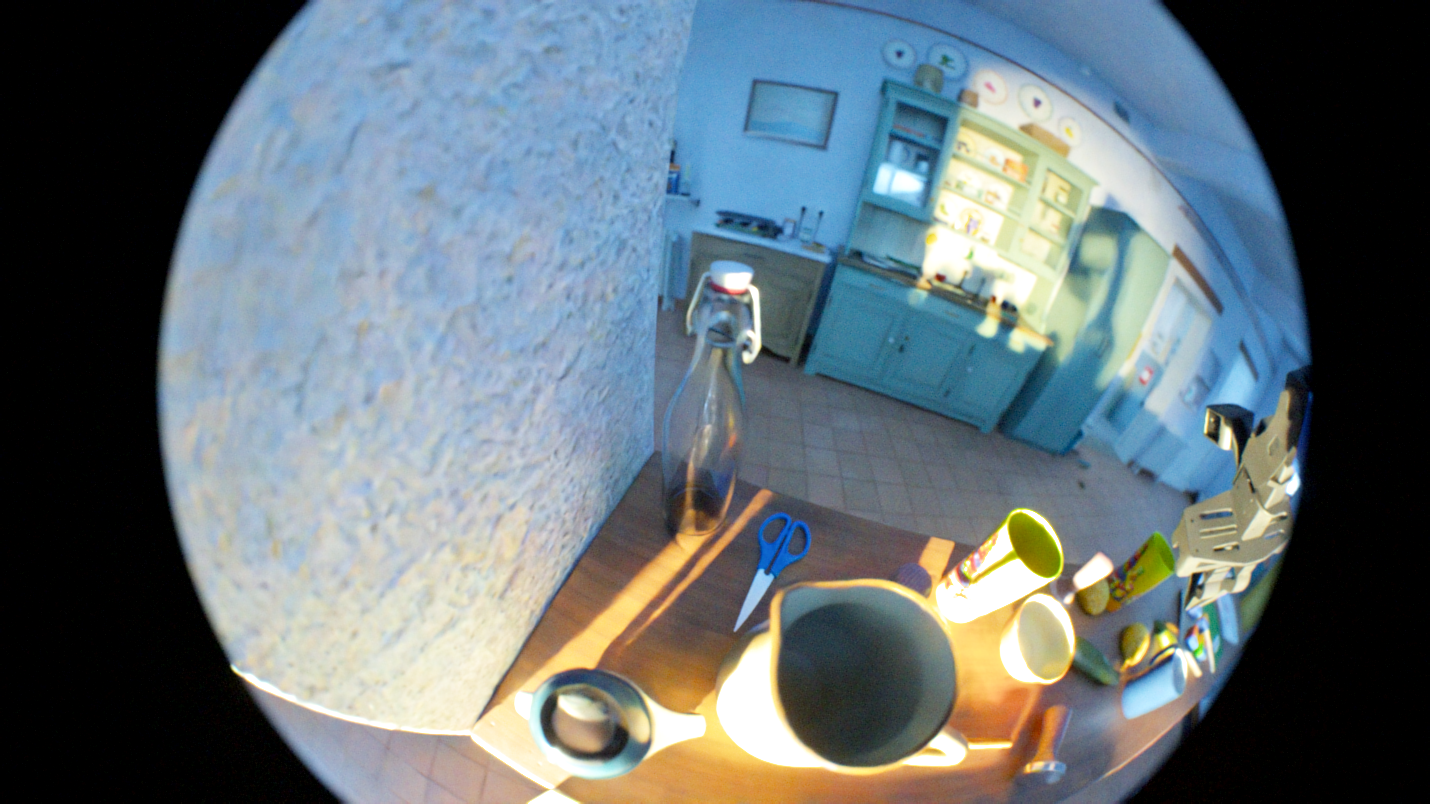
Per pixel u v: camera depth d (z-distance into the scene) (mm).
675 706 185
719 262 195
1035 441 2069
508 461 162
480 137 82
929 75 1253
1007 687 183
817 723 171
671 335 2580
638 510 332
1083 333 1528
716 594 273
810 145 1942
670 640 231
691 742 161
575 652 204
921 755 92
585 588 253
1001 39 983
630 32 114
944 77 1348
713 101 1934
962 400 2145
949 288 1842
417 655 90
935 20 1103
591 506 281
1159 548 192
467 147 79
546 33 76
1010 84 1180
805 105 1792
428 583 107
